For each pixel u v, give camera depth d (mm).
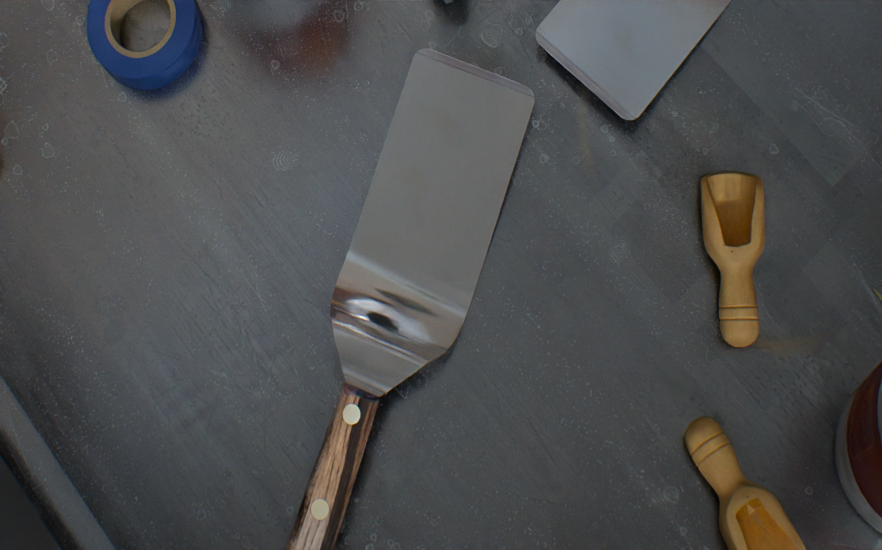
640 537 731
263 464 763
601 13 808
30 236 815
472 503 745
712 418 745
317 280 790
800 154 781
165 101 831
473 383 764
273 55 832
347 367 751
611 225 781
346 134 813
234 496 760
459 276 780
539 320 770
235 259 798
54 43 850
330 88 822
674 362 756
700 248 772
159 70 816
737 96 795
